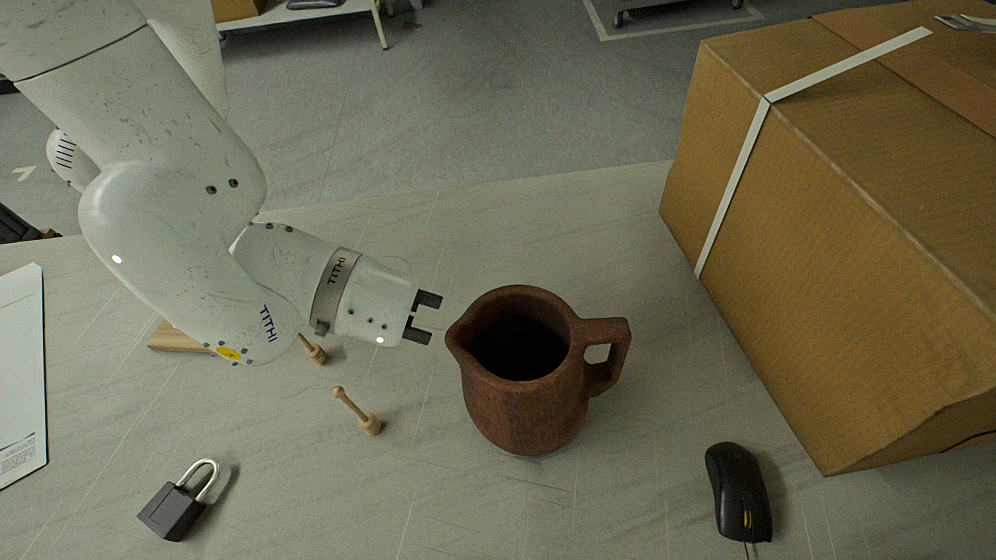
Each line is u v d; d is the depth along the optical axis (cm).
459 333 38.9
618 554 42.6
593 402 51.8
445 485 47.9
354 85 260.0
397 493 47.8
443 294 63.4
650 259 63.6
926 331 30.5
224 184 30.3
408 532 45.5
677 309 58.2
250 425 54.2
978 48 42.4
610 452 48.3
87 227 26.4
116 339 64.2
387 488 48.2
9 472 53.1
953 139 35.3
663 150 198.0
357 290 38.2
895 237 31.2
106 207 26.0
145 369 60.6
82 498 50.8
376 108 242.4
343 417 53.7
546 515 45.2
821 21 48.0
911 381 32.6
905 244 30.6
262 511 48.1
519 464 48.4
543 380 35.4
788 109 39.6
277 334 34.5
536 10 297.4
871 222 32.8
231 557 45.6
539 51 263.2
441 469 48.9
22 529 49.4
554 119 220.2
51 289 71.7
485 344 45.4
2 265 76.3
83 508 50.1
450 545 44.4
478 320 40.5
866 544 41.2
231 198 30.7
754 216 46.1
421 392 54.6
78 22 23.4
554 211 71.3
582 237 67.4
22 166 241.6
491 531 44.8
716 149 50.1
